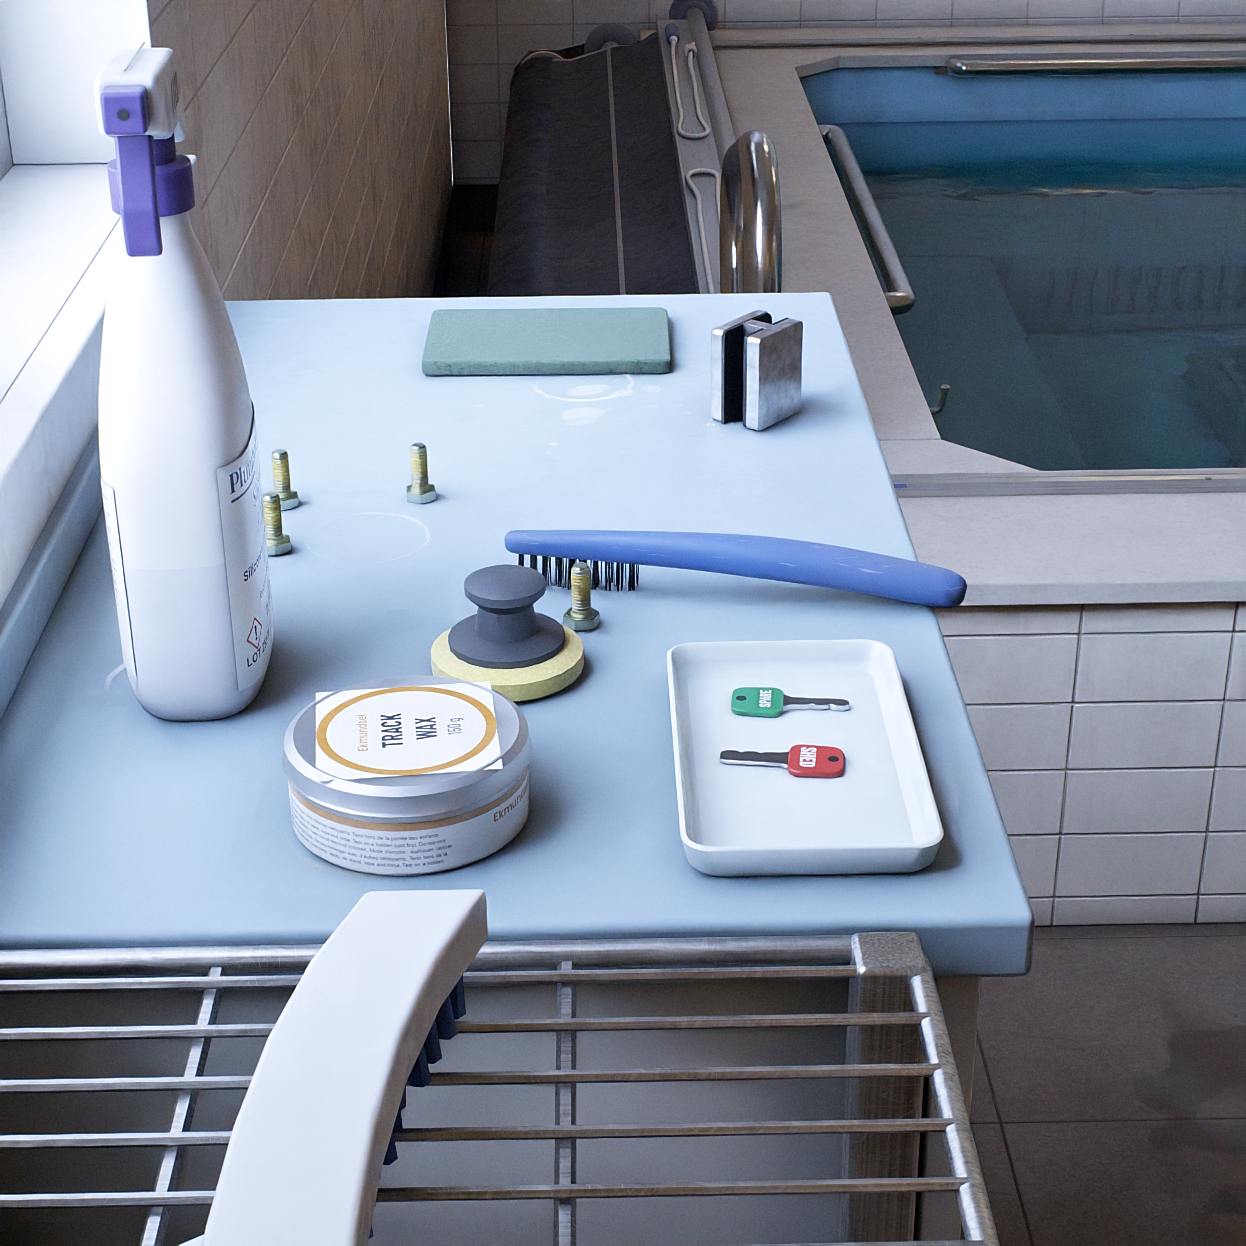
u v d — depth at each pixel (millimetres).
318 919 808
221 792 889
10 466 996
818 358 1339
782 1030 844
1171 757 2268
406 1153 868
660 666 983
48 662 991
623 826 863
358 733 853
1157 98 4322
